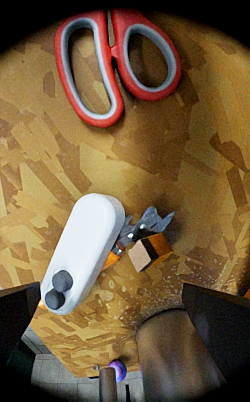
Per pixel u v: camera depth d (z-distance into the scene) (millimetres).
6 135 117
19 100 108
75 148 127
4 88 103
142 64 106
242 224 176
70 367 296
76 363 288
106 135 125
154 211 144
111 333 245
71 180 137
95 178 138
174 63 99
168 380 157
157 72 109
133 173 140
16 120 113
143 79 111
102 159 132
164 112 122
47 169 131
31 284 80
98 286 195
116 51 94
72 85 99
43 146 123
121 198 149
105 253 133
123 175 140
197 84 115
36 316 211
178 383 150
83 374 318
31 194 139
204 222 170
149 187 147
